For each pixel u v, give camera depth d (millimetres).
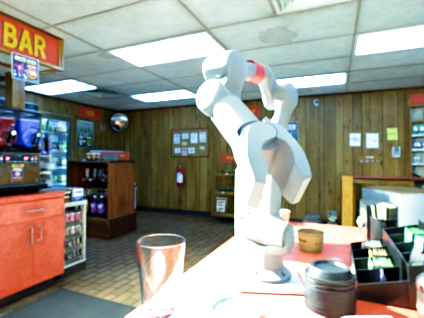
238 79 556
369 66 3529
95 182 5021
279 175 463
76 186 4649
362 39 2723
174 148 6246
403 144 4548
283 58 3284
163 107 6371
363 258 742
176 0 2088
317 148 5076
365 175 4761
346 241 1034
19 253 2287
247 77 619
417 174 4352
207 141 5931
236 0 2085
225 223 5265
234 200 5687
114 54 3142
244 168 410
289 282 655
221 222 5350
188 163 6116
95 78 4112
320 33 2621
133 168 4691
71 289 2544
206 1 2100
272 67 3611
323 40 2776
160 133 6413
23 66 2384
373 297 586
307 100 5157
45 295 2424
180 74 3927
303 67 3601
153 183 6467
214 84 535
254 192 395
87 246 3817
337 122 4949
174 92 4945
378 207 933
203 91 549
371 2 2096
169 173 6302
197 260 3310
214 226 5025
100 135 6379
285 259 848
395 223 917
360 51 3024
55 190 2725
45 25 2476
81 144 5894
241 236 883
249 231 700
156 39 2766
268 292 627
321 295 536
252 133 435
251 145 414
